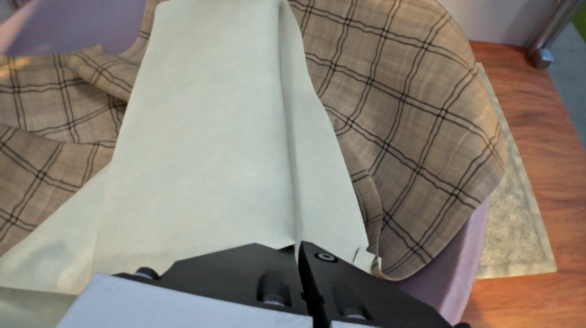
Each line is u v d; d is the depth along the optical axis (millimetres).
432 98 192
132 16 259
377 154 226
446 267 146
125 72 222
